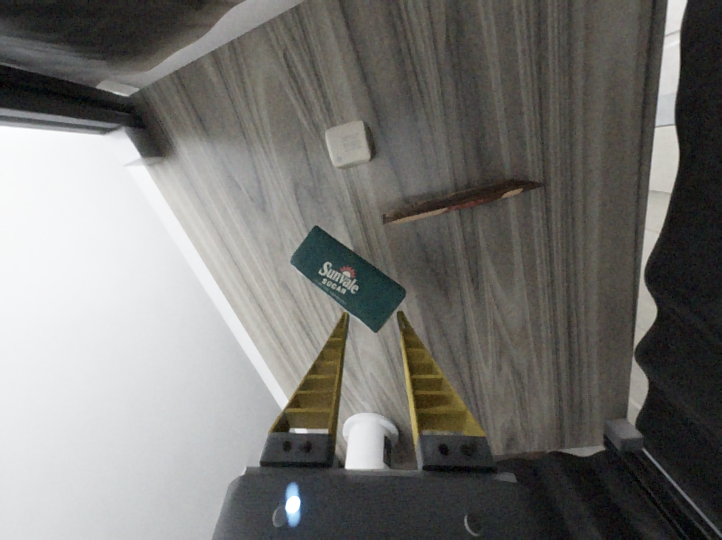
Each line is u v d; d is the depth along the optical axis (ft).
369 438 1.645
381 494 0.312
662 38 0.859
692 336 1.121
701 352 1.094
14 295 1.651
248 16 2.603
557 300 1.284
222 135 1.113
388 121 1.032
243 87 1.031
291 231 1.267
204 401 2.677
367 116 1.031
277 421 0.418
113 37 0.827
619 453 1.520
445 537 0.277
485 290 1.299
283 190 1.187
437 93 0.978
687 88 0.879
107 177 2.396
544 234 1.157
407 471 0.358
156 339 2.397
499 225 1.159
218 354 3.011
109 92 1.004
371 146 0.793
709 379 1.061
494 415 1.658
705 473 1.224
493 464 0.349
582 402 1.542
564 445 1.710
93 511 1.713
